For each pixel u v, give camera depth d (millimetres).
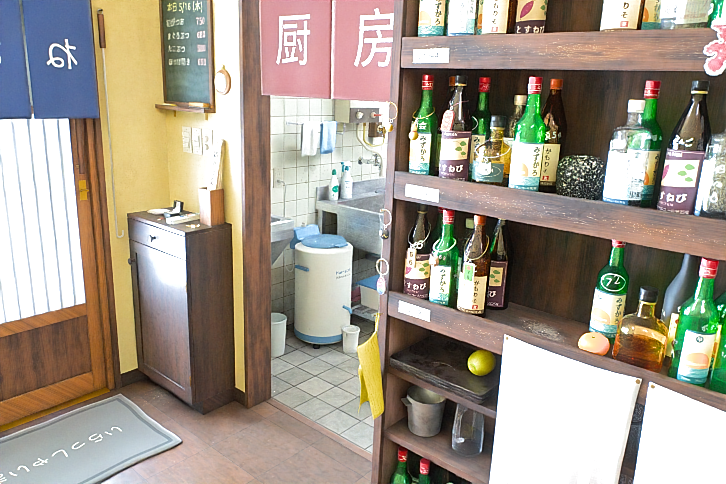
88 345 2796
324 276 3297
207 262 2549
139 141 2739
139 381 2989
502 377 1508
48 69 2310
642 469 1307
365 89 2036
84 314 2741
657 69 1151
